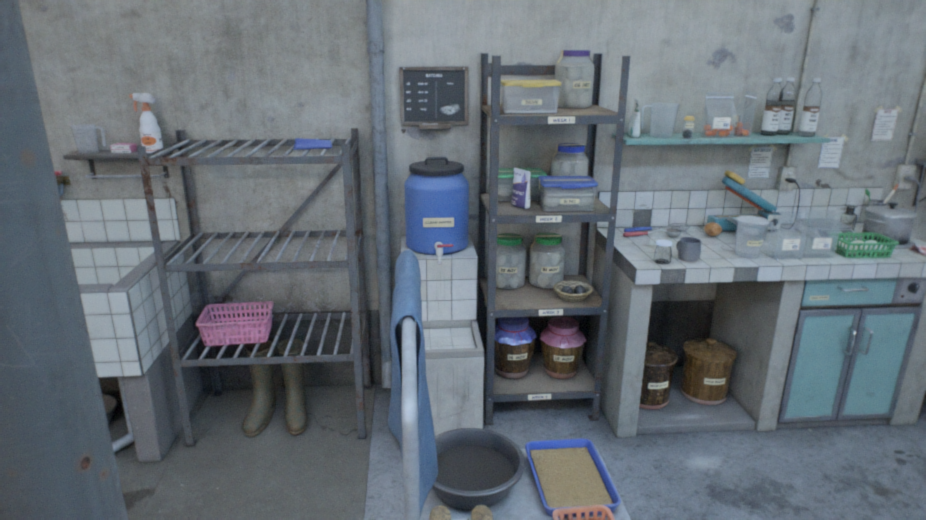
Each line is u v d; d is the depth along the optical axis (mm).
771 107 2796
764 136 2825
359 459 2659
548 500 1539
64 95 2665
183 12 2595
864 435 2839
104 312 2361
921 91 2949
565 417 2967
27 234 205
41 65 2619
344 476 2555
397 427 1360
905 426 2906
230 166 2817
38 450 222
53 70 2629
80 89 2662
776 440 2801
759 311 2813
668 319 3250
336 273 3024
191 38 2630
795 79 2889
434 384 2567
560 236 2921
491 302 2701
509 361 2925
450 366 2545
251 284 3008
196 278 2977
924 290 2687
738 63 2844
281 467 2608
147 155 2387
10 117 196
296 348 2972
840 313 2681
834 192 3074
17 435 218
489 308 2710
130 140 2746
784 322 2682
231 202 2871
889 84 2932
